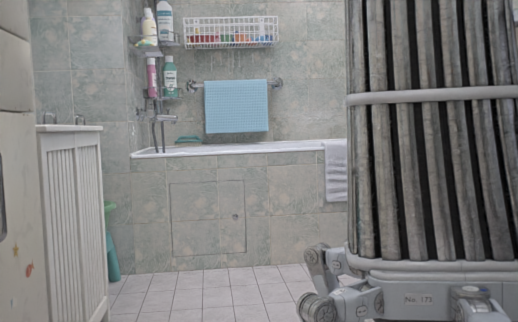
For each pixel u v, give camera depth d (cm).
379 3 93.5
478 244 93.5
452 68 91.9
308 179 201.3
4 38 74.8
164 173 195.7
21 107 80.4
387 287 93.7
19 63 80.4
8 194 73.6
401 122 94.0
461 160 92.9
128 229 195.7
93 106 191.5
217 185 197.9
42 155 95.4
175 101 260.7
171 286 180.1
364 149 97.3
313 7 264.5
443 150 95.3
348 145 104.0
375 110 95.4
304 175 201.0
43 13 187.6
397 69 93.5
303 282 178.5
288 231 201.8
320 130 269.0
